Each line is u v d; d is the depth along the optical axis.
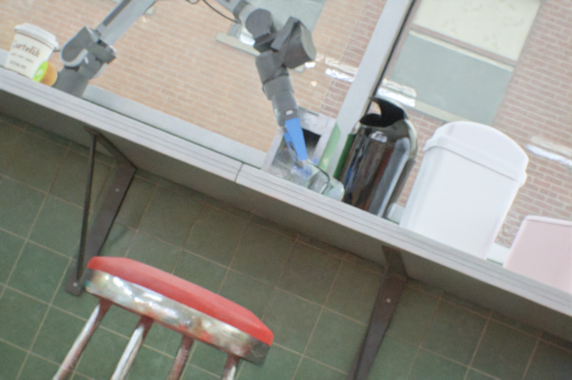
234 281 3.202
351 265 3.179
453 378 3.105
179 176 3.126
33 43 3.091
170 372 2.737
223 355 3.173
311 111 3.080
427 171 2.933
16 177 3.309
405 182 3.077
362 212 2.811
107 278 2.511
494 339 3.111
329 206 2.820
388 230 2.798
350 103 3.291
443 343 3.122
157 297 2.464
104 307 2.650
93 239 3.249
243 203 3.119
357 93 3.293
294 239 3.205
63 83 3.205
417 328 3.135
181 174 3.080
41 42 3.096
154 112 3.308
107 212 3.258
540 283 2.744
